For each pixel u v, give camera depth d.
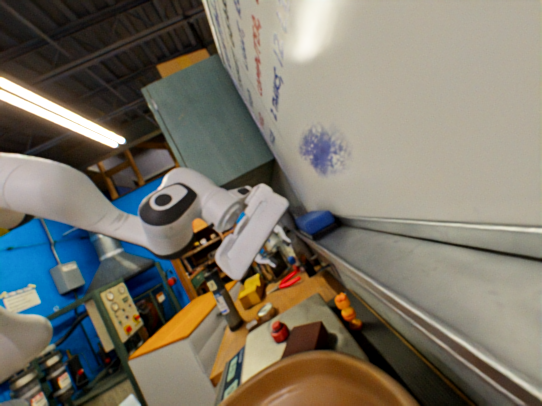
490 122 0.086
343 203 0.288
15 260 1.956
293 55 0.212
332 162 0.254
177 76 0.692
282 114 0.345
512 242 0.098
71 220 0.408
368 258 0.175
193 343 1.360
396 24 0.102
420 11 0.089
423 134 0.118
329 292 0.713
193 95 0.687
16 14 1.184
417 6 0.090
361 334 0.417
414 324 0.094
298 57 0.204
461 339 0.067
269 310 0.747
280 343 0.438
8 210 0.431
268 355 0.421
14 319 0.457
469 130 0.095
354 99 0.158
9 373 0.437
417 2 0.089
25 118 2.076
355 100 0.158
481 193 0.104
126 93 2.395
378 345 0.374
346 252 0.213
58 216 0.393
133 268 2.334
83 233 2.783
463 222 0.121
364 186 0.210
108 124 2.689
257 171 0.741
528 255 0.094
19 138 2.243
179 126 0.675
